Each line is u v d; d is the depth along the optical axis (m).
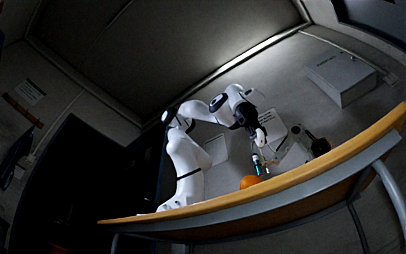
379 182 0.408
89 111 2.004
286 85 1.192
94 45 1.824
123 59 2.063
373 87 0.609
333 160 0.201
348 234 0.394
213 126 1.504
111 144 2.172
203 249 0.815
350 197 0.375
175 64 2.192
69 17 1.387
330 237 0.449
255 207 0.274
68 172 4.568
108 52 1.947
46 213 4.332
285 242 0.578
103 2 1.366
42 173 4.892
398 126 0.146
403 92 0.412
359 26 0.703
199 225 0.323
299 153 0.824
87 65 2.043
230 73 1.923
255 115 0.541
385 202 0.332
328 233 0.468
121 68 2.167
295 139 0.528
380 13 0.368
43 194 4.682
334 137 0.715
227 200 0.290
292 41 1.483
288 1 1.416
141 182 1.736
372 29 0.584
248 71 1.688
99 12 1.466
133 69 2.201
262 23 1.721
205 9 1.610
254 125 0.505
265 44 1.745
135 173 1.526
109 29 1.689
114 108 2.395
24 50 1.190
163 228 0.378
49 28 1.397
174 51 2.043
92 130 1.953
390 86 0.507
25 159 0.995
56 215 4.394
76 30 1.578
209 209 0.311
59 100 1.627
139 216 0.423
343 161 0.205
